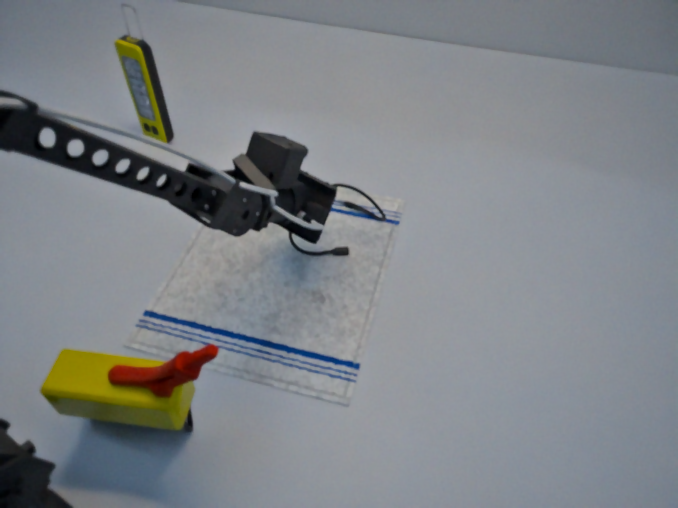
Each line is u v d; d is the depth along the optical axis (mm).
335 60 1300
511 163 1066
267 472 679
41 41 1329
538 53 1322
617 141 1114
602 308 847
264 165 689
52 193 992
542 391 755
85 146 442
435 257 908
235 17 1426
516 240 936
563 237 942
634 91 1230
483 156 1079
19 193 991
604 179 1039
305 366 771
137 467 681
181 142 1093
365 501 658
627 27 1229
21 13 1414
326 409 733
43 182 1010
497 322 827
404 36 1377
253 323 816
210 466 682
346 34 1379
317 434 710
